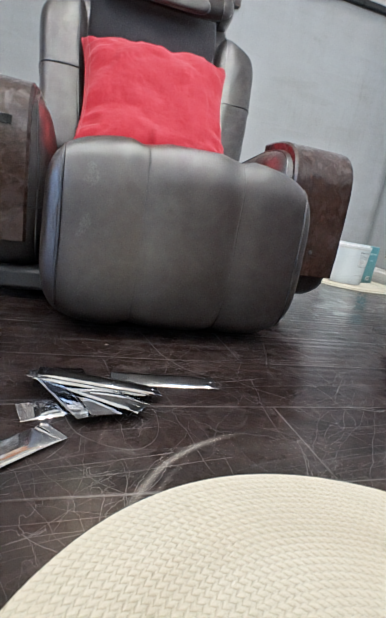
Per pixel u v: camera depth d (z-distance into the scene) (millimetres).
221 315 735
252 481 373
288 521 329
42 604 233
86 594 242
